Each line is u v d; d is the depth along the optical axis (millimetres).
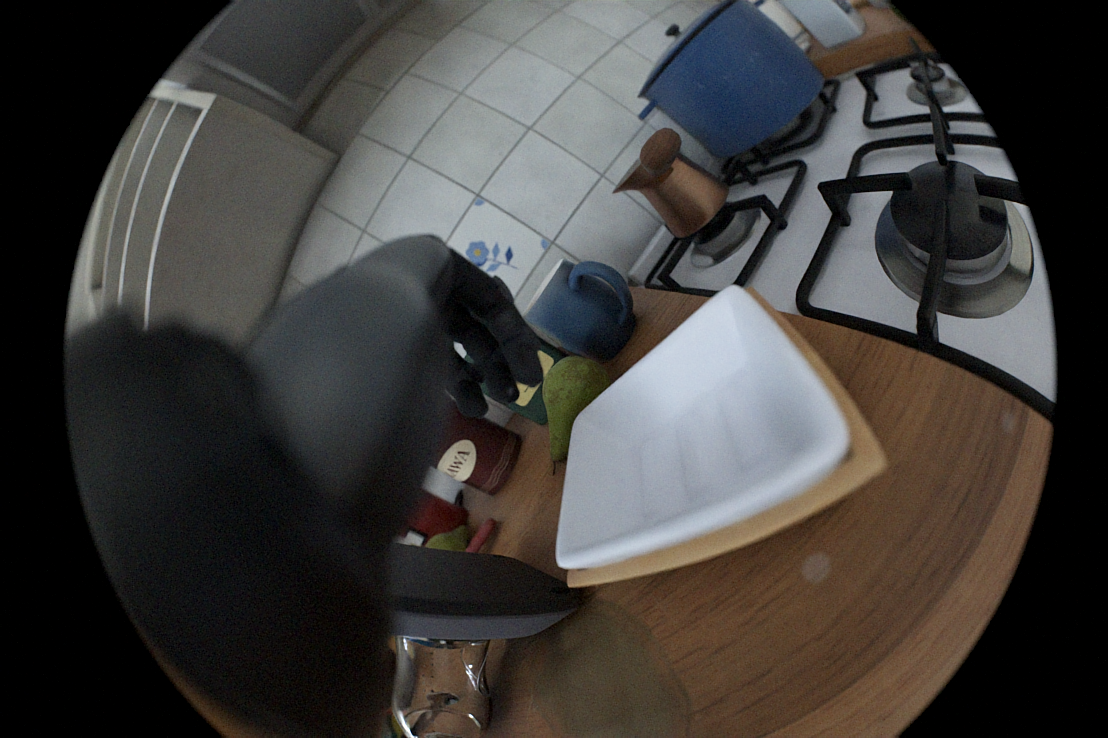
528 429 405
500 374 141
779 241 212
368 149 351
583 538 111
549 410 232
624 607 113
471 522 400
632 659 87
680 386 128
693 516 66
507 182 411
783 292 187
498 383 138
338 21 144
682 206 269
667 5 274
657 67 208
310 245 388
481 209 421
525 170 408
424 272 64
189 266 157
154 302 110
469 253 442
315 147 272
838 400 55
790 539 72
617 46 327
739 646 60
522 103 364
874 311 108
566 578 161
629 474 139
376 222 400
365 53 260
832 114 167
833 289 142
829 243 143
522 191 420
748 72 163
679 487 108
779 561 70
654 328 246
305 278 405
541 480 278
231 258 237
